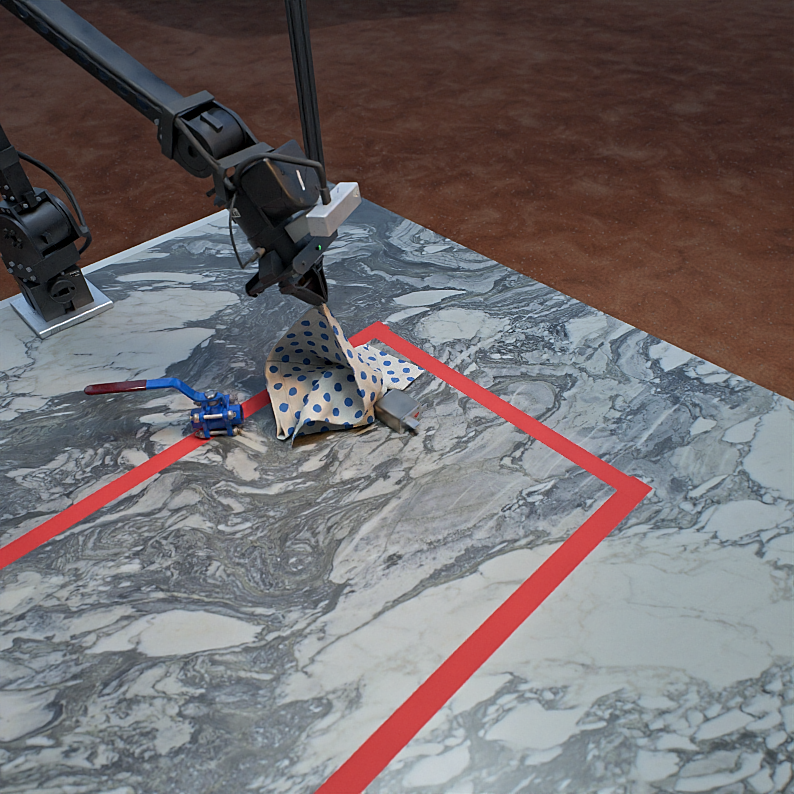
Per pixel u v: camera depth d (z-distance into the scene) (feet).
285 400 2.974
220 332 3.588
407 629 2.306
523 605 2.357
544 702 2.115
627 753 2.003
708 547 2.509
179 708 2.142
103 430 3.071
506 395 3.150
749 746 2.011
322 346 3.021
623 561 2.475
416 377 3.250
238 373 3.334
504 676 2.178
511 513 2.649
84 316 3.690
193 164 2.469
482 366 3.310
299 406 2.981
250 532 2.626
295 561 2.521
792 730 2.041
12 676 2.244
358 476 2.816
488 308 3.666
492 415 3.055
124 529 2.659
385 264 4.032
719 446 2.873
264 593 2.427
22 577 2.518
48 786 1.998
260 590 2.437
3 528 2.687
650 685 2.145
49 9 2.426
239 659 2.251
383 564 2.498
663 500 2.673
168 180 10.909
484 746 2.028
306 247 2.567
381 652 2.250
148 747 2.062
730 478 2.744
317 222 2.355
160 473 2.868
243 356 3.432
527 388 3.181
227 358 3.424
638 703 2.106
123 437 3.034
